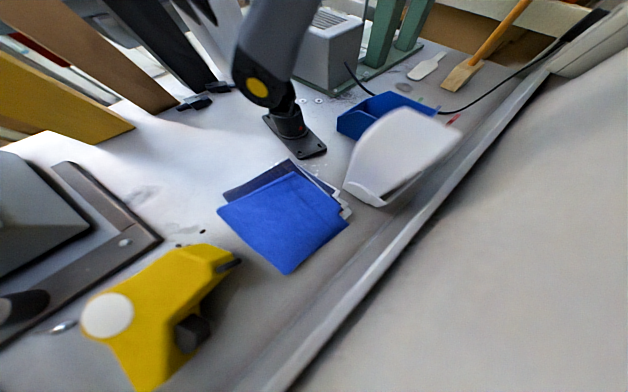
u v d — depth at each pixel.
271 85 0.178
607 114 0.123
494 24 0.428
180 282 0.149
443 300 0.098
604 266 0.060
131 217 0.217
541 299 0.065
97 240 0.213
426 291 0.113
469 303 0.085
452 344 0.076
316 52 0.275
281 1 0.111
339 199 0.248
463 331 0.077
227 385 0.163
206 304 0.190
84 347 0.170
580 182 0.094
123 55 0.231
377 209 0.247
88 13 0.597
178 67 0.284
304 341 0.130
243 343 0.177
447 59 0.431
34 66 0.878
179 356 0.150
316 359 0.144
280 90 0.184
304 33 0.131
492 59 0.568
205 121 0.306
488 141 0.223
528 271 0.077
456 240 0.134
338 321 0.133
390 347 0.098
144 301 0.147
